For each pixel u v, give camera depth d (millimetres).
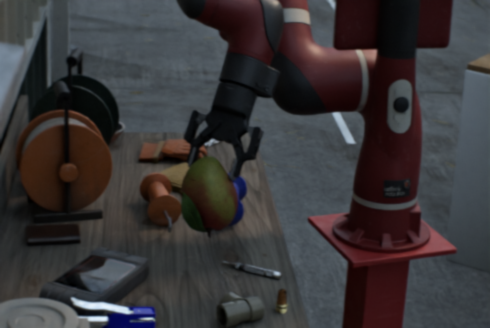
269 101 6143
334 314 3865
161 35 7434
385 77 2230
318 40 7471
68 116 2308
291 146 5470
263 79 2064
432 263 4280
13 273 2143
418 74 6795
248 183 2640
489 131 4055
